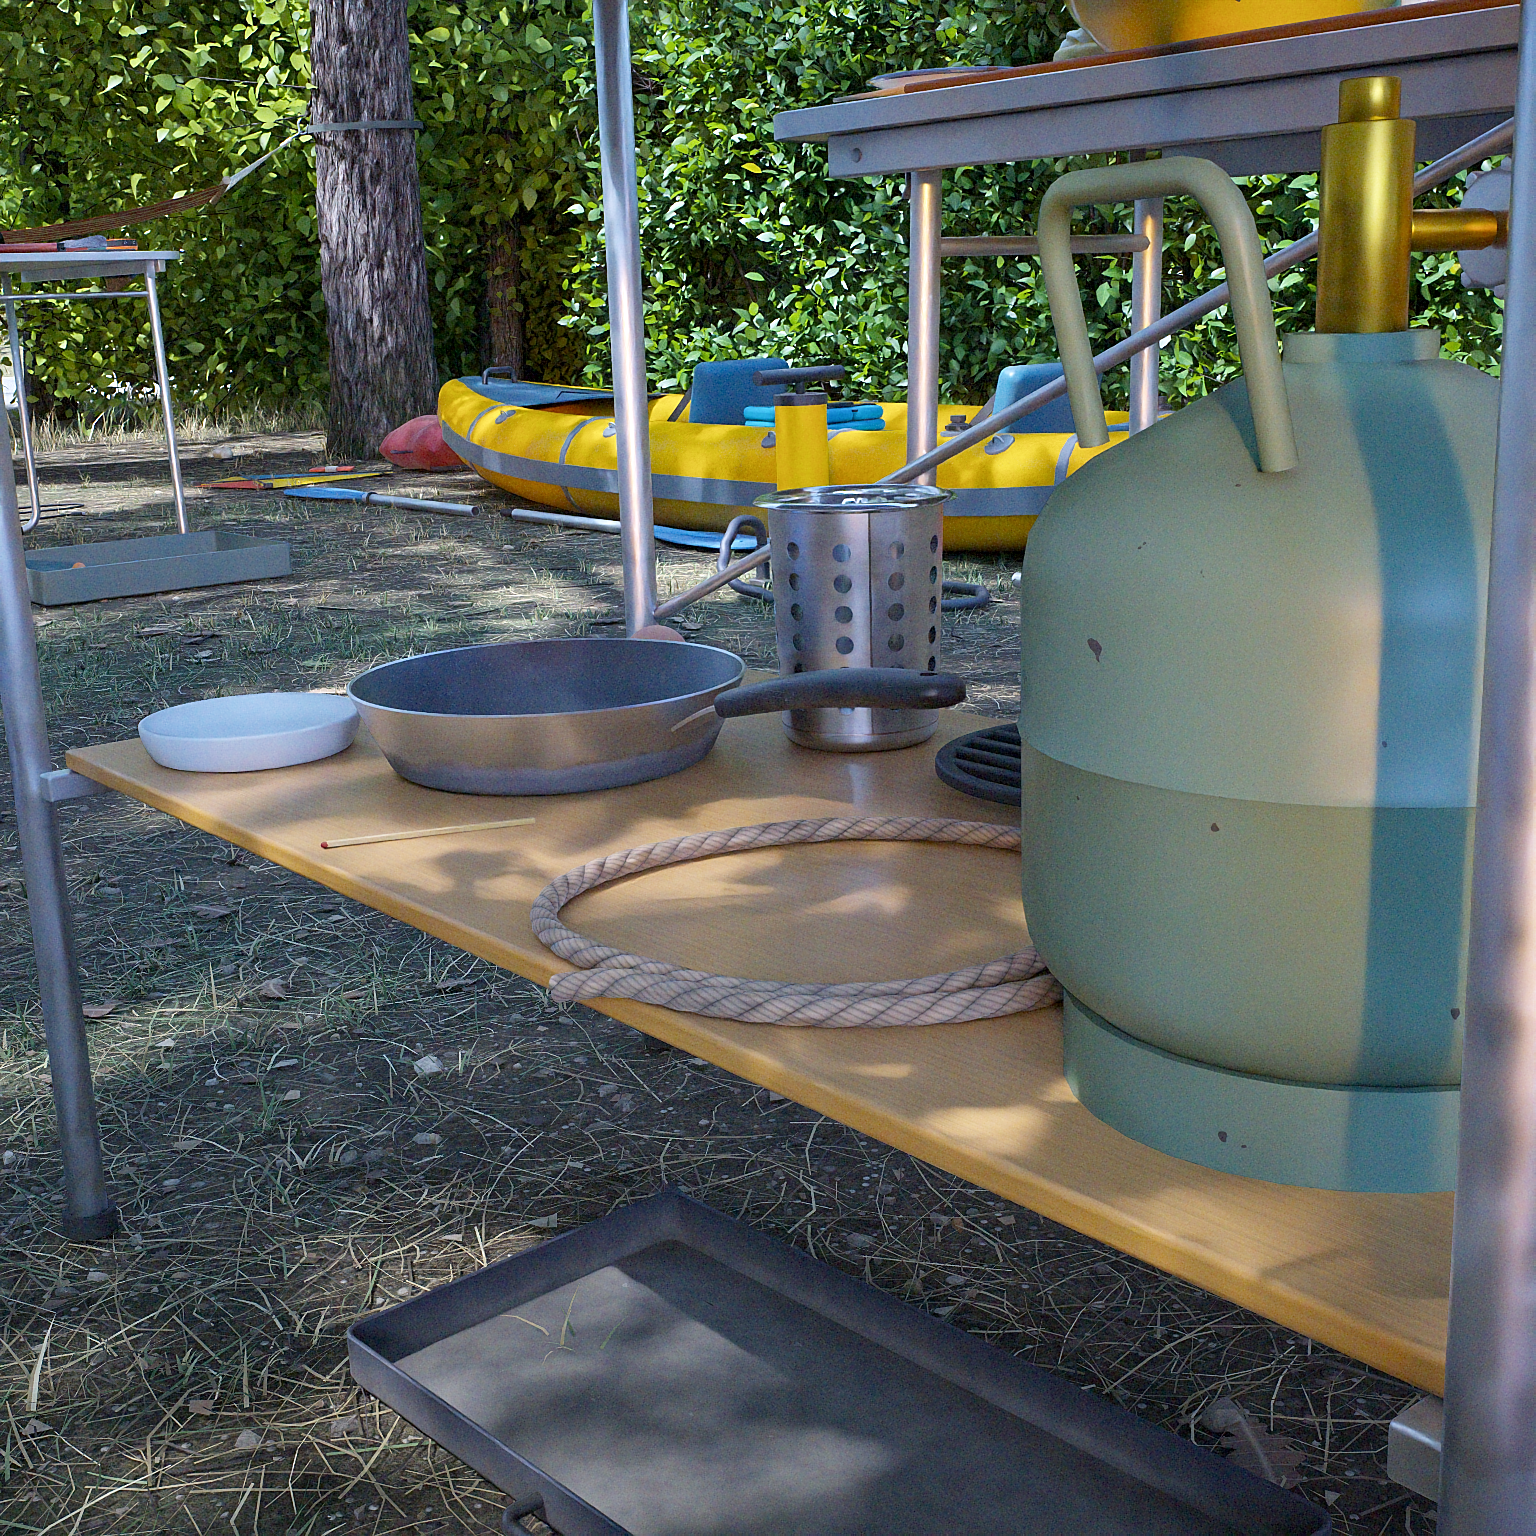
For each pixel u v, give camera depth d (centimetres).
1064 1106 59.8
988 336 564.3
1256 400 49.6
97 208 981.6
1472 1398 41.6
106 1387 104.6
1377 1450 94.1
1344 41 96.0
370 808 98.3
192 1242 119.7
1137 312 149.2
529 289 1016.6
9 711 112.6
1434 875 49.8
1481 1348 41.2
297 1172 129.9
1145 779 52.5
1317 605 48.9
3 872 202.8
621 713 97.0
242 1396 102.8
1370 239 54.3
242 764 106.4
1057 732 55.7
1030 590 56.9
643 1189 125.7
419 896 83.4
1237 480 51.2
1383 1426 96.8
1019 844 86.1
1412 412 51.9
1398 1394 99.6
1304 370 54.6
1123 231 515.4
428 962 170.2
